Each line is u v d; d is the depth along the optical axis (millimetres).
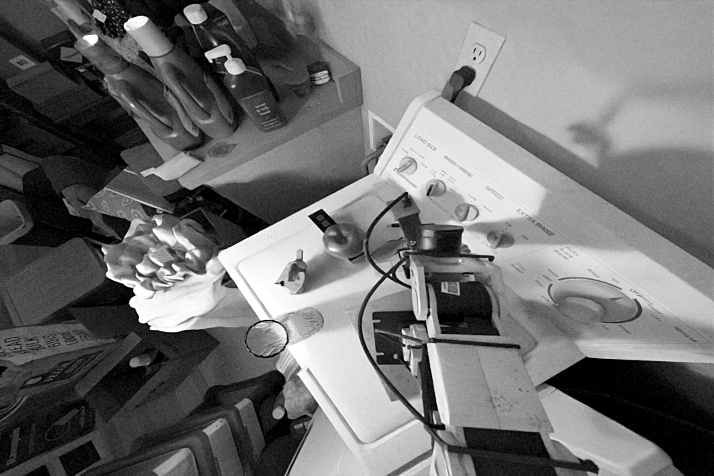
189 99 621
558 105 360
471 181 461
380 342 492
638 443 299
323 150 944
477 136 420
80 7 958
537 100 377
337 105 761
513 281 507
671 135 290
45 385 997
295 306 562
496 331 215
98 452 1299
